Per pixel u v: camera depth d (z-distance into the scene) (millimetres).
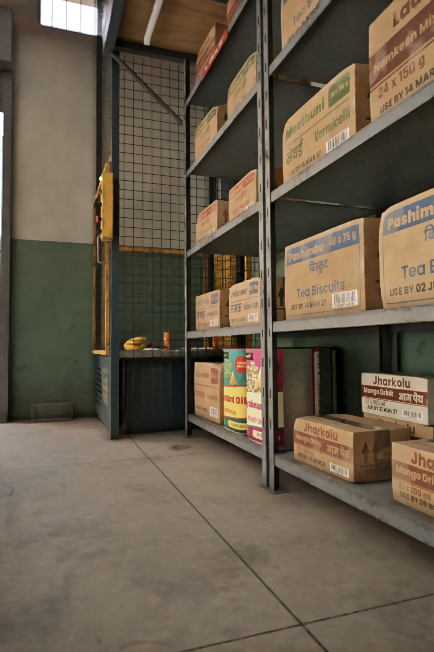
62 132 3340
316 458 1365
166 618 831
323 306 1341
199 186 3661
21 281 3202
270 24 1658
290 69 1626
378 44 1148
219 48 2077
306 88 1747
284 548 1114
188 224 2593
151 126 3558
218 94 2526
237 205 1991
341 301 1263
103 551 1107
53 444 2340
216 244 2379
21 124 3252
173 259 3563
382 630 791
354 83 1223
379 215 1801
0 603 885
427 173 1419
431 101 999
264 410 1612
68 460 2004
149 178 3533
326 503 1430
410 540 1154
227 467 1866
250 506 1409
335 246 1290
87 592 922
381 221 1139
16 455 2106
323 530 1221
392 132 1143
